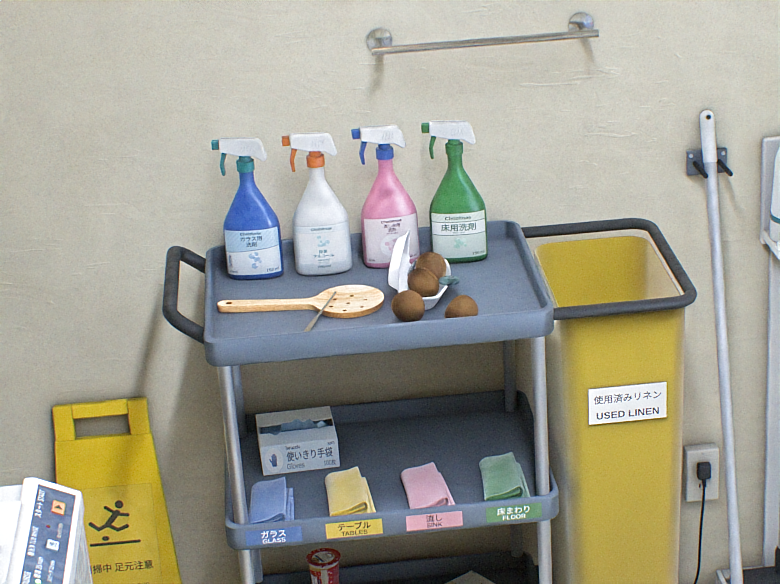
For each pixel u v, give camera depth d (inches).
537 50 136.19
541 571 131.74
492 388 146.66
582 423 128.90
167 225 138.84
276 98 135.79
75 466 143.87
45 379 142.82
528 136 138.73
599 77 137.43
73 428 143.33
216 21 133.12
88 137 135.60
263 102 135.81
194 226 139.07
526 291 130.10
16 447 144.85
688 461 149.58
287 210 139.26
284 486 132.81
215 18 133.03
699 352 147.12
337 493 132.01
